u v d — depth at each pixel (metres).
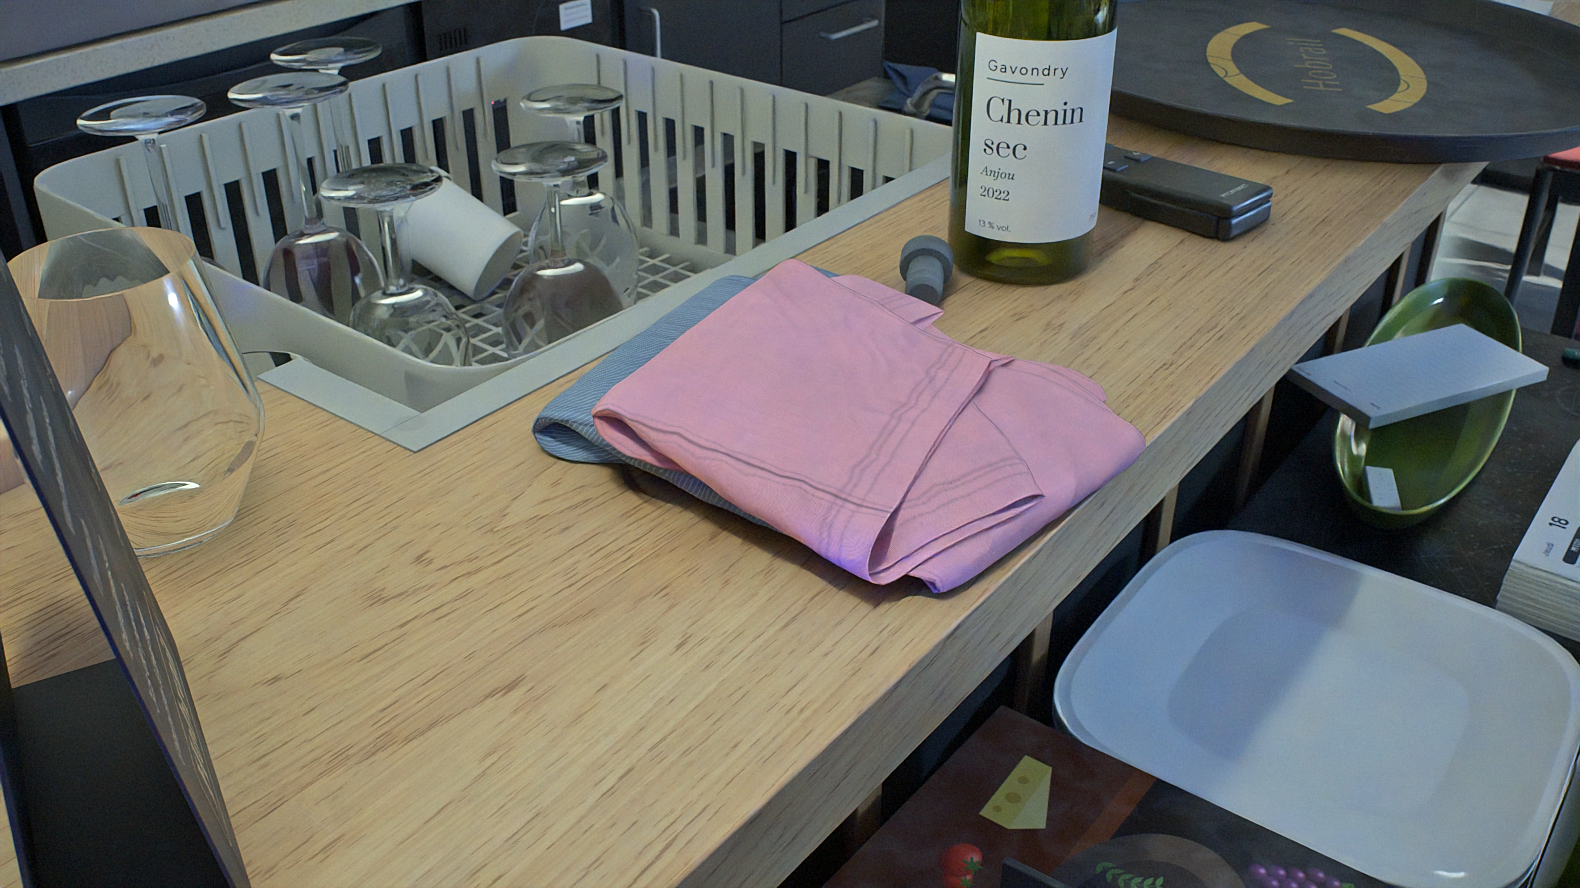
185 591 0.483
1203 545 0.936
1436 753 0.782
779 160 1.062
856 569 0.468
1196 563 0.924
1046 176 0.672
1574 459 1.002
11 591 0.482
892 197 0.807
